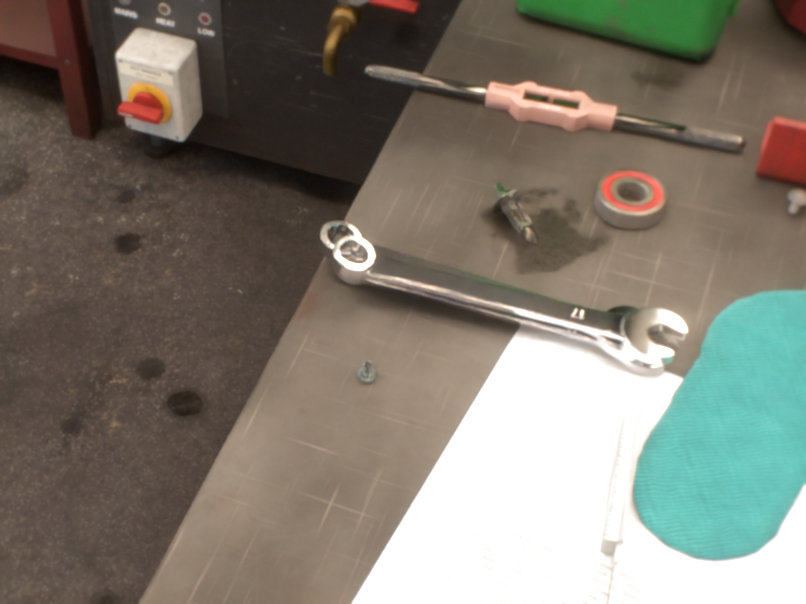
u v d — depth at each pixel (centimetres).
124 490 168.3
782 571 66.9
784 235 83.1
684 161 87.8
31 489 168.4
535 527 68.6
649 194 83.6
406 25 168.4
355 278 77.5
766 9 99.3
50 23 197.1
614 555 66.1
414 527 68.6
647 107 91.6
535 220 84.0
